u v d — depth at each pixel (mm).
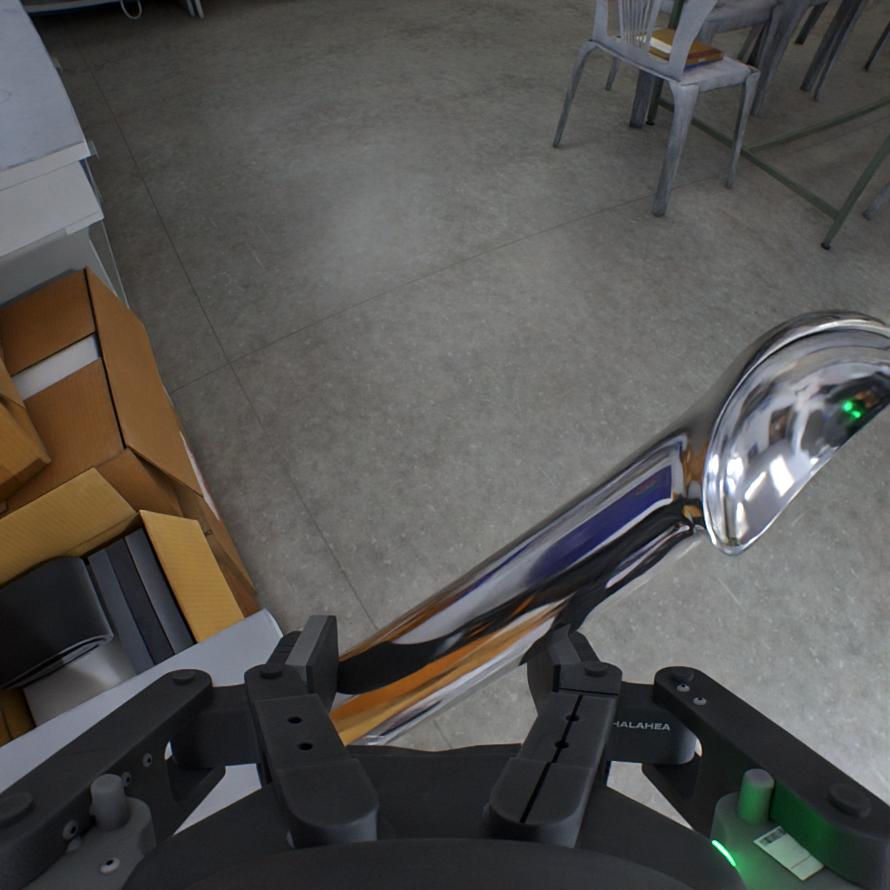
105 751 88
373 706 156
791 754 86
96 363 774
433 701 150
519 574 131
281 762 84
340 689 164
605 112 2110
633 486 116
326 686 149
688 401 1328
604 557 120
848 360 100
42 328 823
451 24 2700
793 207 1800
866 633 1021
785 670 994
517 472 1232
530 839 66
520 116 2060
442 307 1482
